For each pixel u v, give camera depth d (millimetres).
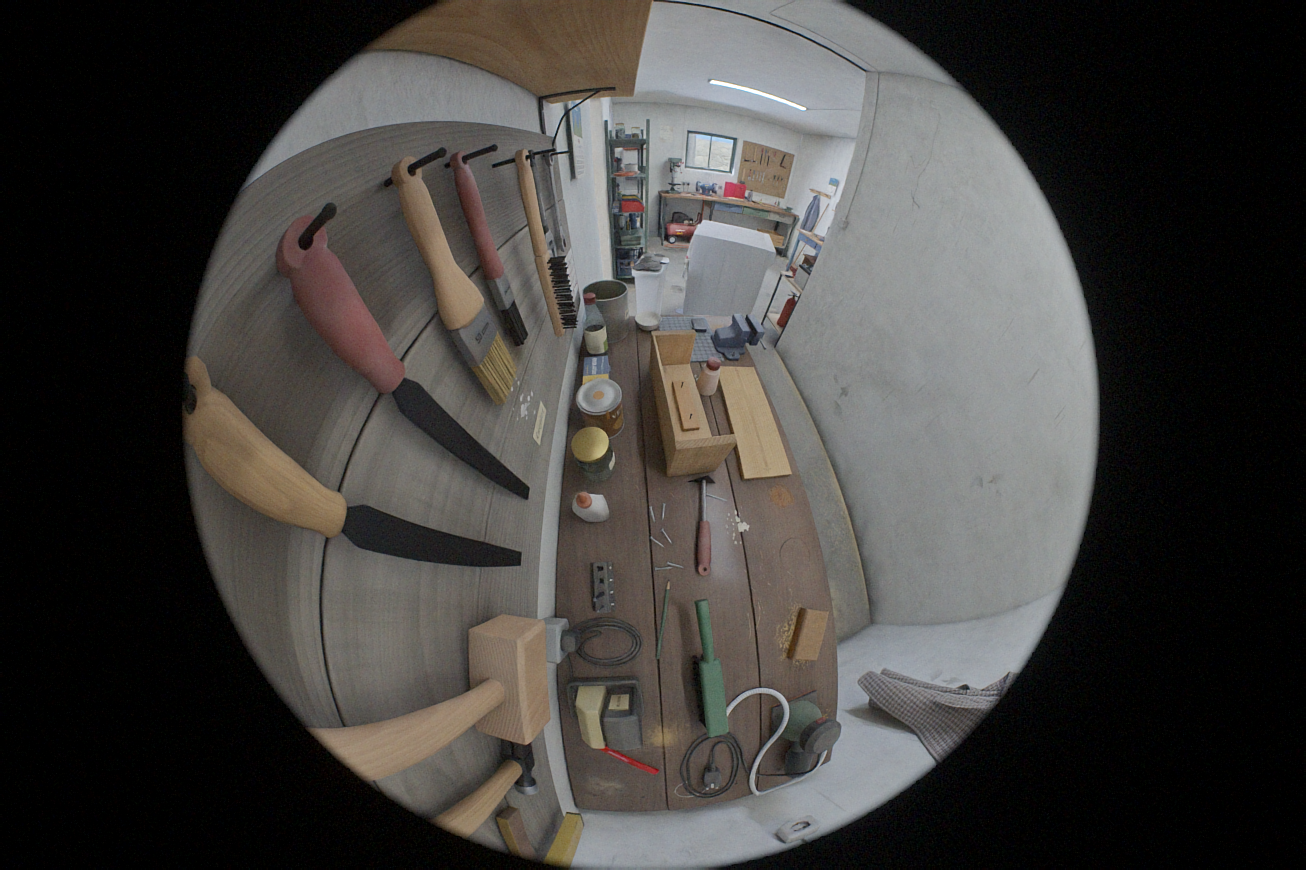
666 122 2261
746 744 189
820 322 1445
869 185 675
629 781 141
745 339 750
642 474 543
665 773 158
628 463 558
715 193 3106
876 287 909
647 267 1683
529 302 336
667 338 608
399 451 115
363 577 66
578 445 444
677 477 539
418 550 101
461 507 174
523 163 173
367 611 58
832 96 577
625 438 596
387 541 80
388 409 108
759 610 370
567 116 415
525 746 88
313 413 55
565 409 606
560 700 266
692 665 317
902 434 859
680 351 650
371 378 82
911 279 671
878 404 1021
